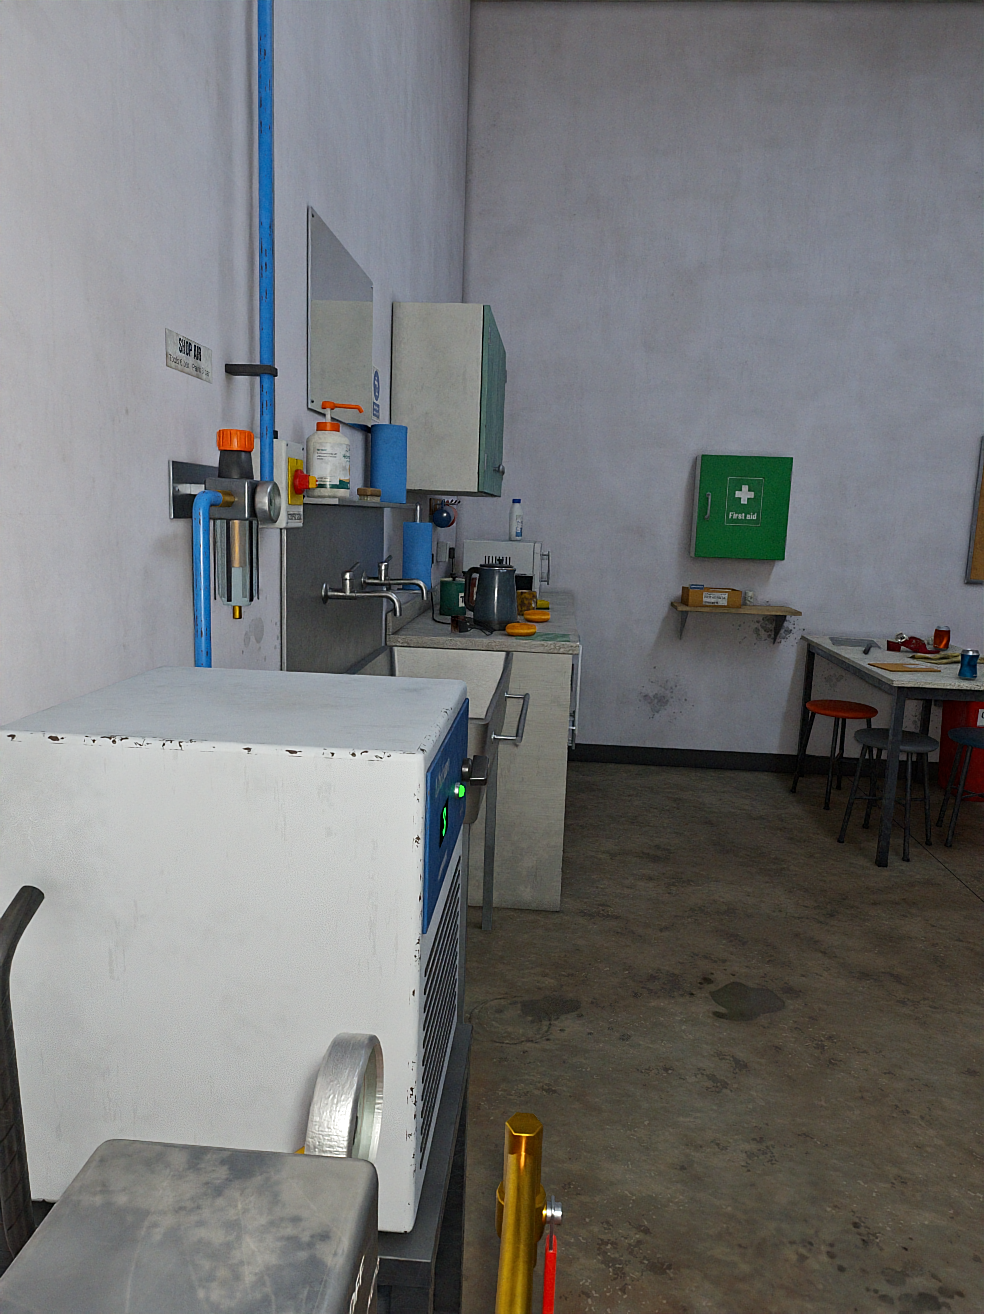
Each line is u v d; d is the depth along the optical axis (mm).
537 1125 626
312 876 766
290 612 1767
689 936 2777
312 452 1770
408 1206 810
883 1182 1762
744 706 4621
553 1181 1732
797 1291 1504
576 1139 1852
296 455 1551
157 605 1205
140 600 1155
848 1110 1976
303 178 1759
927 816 3639
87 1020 802
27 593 909
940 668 3581
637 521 4512
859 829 3821
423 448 2737
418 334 2685
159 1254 310
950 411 4329
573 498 4516
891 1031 2293
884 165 4181
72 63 945
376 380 2508
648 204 4278
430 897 797
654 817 3878
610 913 2918
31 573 914
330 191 1956
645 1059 2135
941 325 4272
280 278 1649
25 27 863
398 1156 802
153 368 1161
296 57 1682
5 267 849
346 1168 354
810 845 3608
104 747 761
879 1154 1840
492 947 2660
